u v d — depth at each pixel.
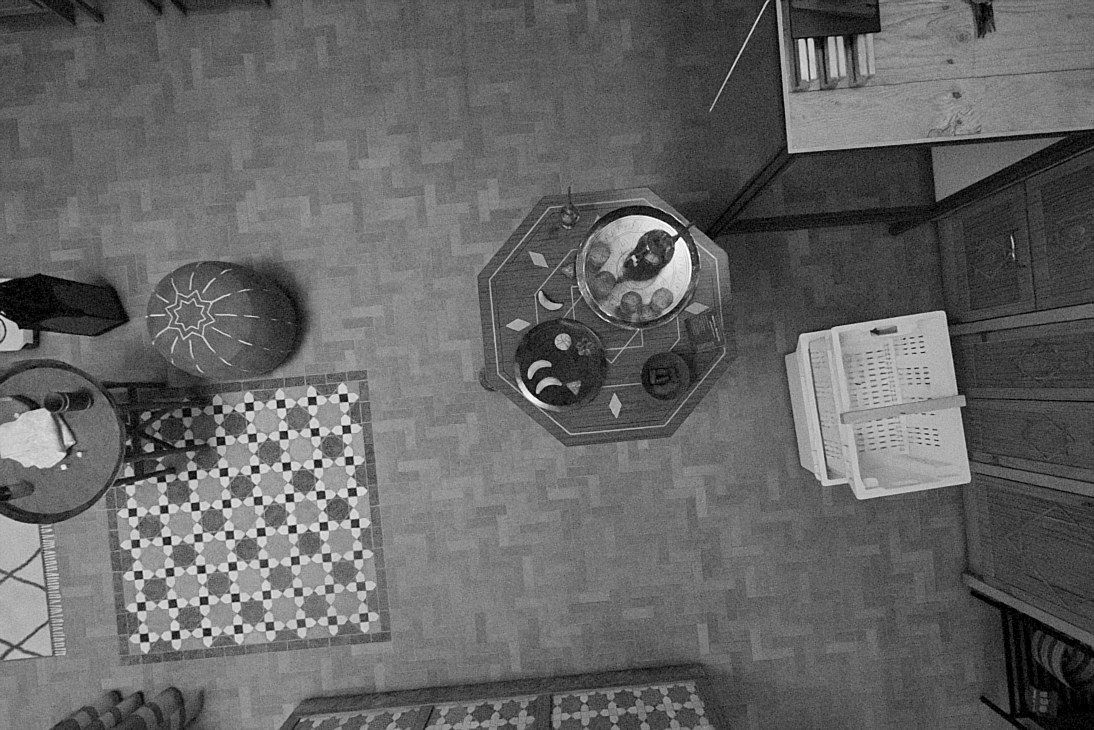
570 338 1.135
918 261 1.870
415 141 1.870
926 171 1.870
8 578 1.863
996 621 1.870
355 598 1.869
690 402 1.149
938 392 1.508
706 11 1.870
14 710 1.870
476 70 1.870
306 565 1.871
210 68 1.870
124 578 1.871
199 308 1.552
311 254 1.870
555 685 1.810
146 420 1.715
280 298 1.724
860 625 1.870
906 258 1.870
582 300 1.149
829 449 1.633
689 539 1.870
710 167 1.870
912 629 1.870
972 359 1.725
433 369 1.870
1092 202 1.302
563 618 1.870
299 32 1.869
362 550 1.871
